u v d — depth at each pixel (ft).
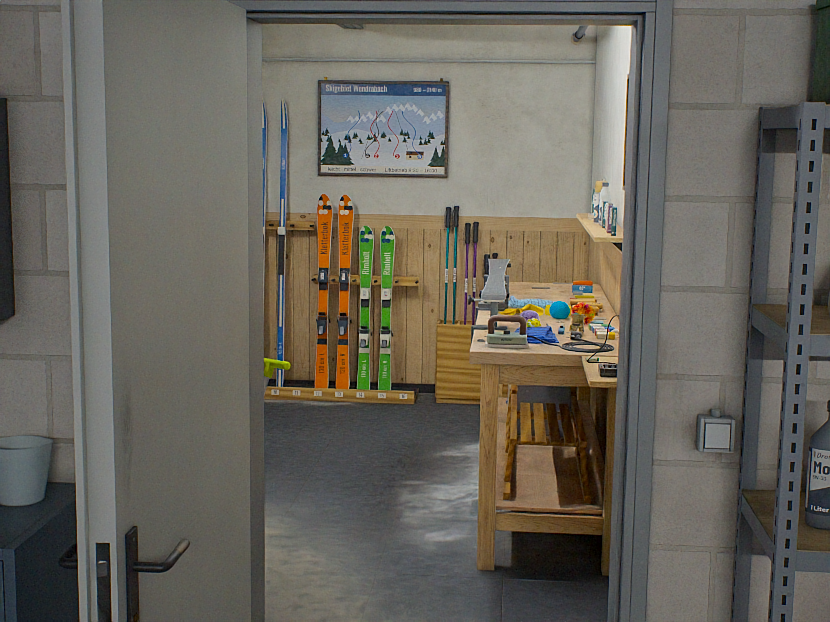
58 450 9.130
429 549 16.173
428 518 17.474
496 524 15.405
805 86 8.249
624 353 8.739
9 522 8.206
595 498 15.919
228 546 8.214
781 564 7.423
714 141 8.358
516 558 15.877
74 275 5.611
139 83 6.026
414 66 24.934
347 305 25.281
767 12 8.198
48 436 9.120
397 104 25.042
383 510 17.815
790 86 8.258
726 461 8.690
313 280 25.096
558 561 15.787
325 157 25.342
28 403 9.094
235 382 8.292
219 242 7.740
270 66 25.196
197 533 7.383
